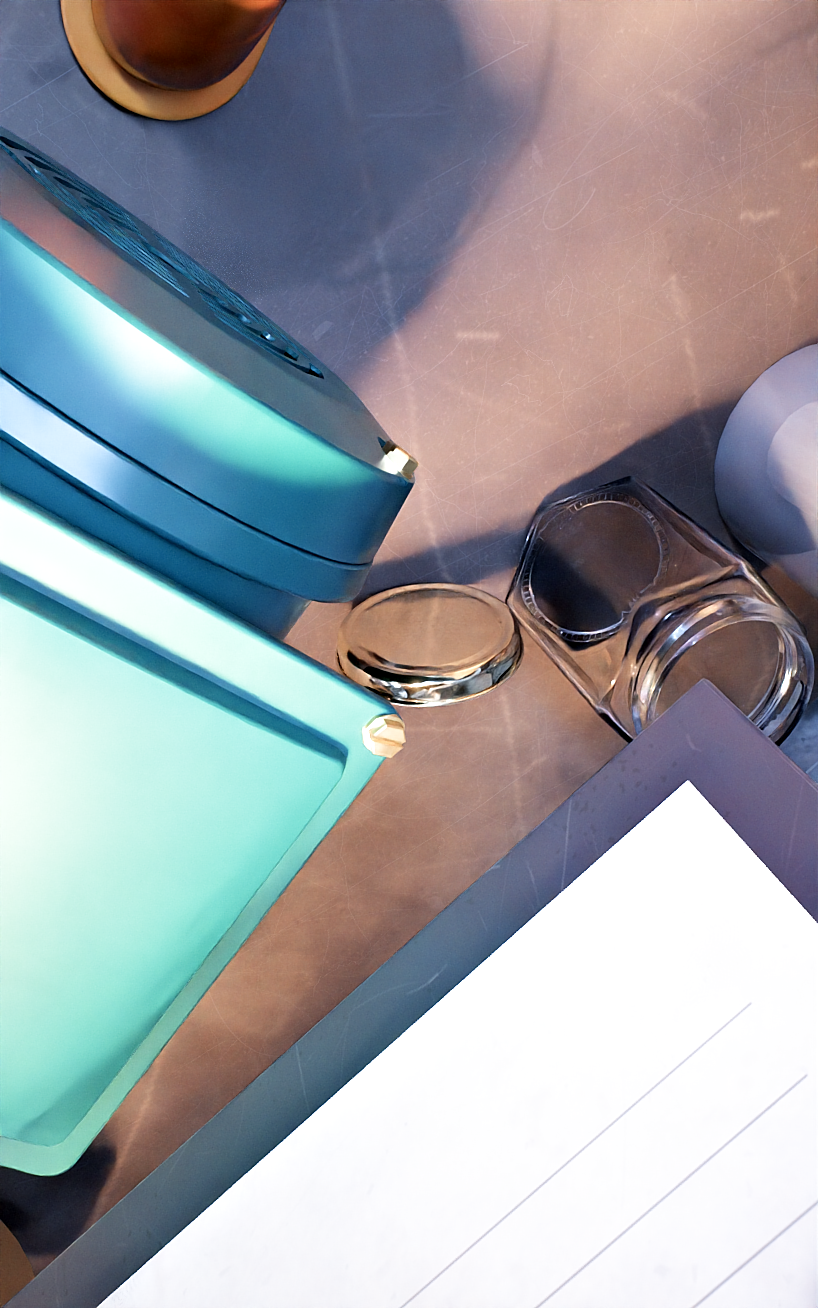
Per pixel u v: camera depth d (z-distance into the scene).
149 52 0.344
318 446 0.275
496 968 0.217
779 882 0.194
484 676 0.438
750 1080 0.178
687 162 0.449
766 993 0.184
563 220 0.444
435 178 0.424
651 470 0.499
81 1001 0.266
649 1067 0.188
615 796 0.225
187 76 0.351
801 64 0.447
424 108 0.413
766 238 0.471
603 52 0.423
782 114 0.452
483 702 0.522
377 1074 0.219
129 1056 0.280
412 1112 0.210
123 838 0.252
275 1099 0.231
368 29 0.398
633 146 0.440
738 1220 0.167
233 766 0.255
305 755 0.262
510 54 0.414
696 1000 0.190
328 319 0.433
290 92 0.398
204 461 0.262
